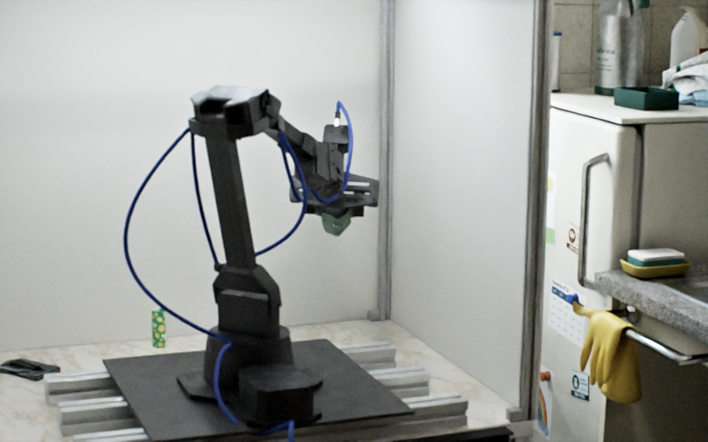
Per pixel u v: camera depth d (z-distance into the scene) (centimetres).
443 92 223.9
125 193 233.0
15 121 223.7
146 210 235.0
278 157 241.5
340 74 242.2
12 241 227.8
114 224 233.5
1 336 230.5
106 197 232.0
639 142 241.3
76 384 205.2
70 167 228.7
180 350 233.6
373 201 225.8
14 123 223.7
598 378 229.1
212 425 184.5
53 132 226.3
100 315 236.1
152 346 235.2
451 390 214.1
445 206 226.5
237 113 185.8
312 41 239.1
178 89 232.4
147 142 232.5
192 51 231.9
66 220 230.4
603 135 243.3
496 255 209.5
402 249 245.9
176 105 232.9
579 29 291.8
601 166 244.8
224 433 181.8
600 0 291.9
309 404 185.6
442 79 223.9
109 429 193.8
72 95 226.2
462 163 218.9
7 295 229.4
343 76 242.5
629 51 268.3
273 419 183.9
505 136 203.7
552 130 262.3
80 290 233.8
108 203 232.3
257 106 186.4
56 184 228.4
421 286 238.7
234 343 194.7
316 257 248.2
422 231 236.6
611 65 269.5
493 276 211.0
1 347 230.9
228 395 194.2
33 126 224.9
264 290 194.8
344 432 191.5
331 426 190.6
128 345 236.0
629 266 237.5
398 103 242.8
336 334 244.2
